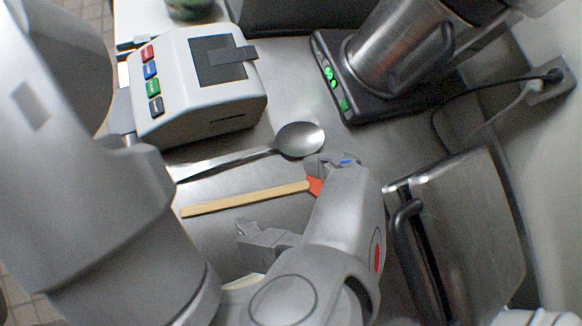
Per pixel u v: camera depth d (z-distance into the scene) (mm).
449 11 252
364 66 402
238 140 382
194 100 266
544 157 413
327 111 453
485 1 222
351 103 417
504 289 345
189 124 292
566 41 299
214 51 289
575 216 367
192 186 341
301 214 386
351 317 82
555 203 407
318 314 82
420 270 385
